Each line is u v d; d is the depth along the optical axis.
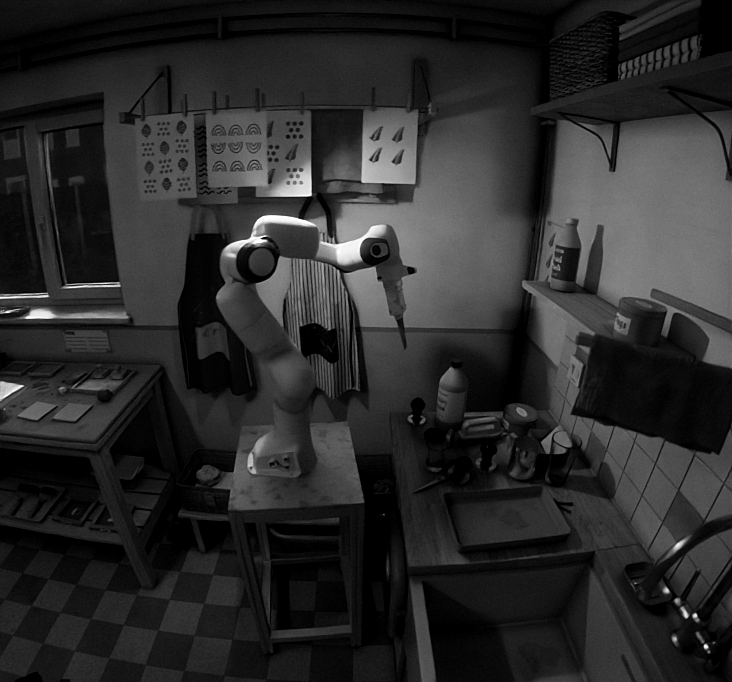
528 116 1.516
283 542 1.918
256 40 1.383
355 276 1.762
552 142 1.485
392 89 1.476
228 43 1.381
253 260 0.982
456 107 1.505
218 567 1.843
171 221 1.644
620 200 1.080
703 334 0.781
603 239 1.186
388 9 1.352
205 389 1.839
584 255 1.307
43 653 1.280
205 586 1.733
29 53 1.318
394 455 1.316
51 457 2.035
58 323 1.767
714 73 0.472
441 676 0.875
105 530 1.612
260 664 1.409
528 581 0.936
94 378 1.712
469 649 0.942
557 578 0.939
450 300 1.811
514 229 1.696
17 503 1.644
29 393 1.564
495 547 0.940
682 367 0.565
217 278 1.693
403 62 1.435
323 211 1.654
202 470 1.916
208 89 1.447
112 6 1.187
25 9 1.047
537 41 1.397
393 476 1.411
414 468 1.244
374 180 1.309
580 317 1.018
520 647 0.936
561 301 1.146
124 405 1.538
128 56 1.370
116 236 1.655
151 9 1.277
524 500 1.101
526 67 1.439
